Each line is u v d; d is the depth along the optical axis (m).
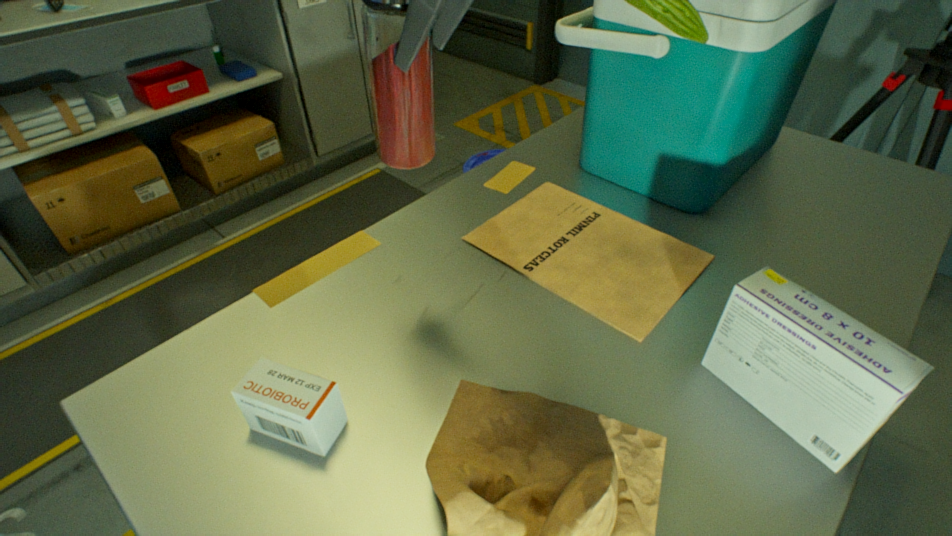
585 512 0.373
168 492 0.488
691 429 0.537
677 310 0.665
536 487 0.458
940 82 1.236
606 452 0.512
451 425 0.529
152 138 2.462
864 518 1.330
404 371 0.593
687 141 0.760
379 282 0.705
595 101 0.831
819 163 0.941
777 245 0.764
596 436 0.525
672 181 0.811
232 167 2.181
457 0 0.428
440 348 0.618
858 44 1.847
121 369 0.595
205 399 0.565
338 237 2.199
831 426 0.485
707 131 0.733
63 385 1.633
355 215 2.318
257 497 0.484
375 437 0.530
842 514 0.472
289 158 2.410
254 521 0.468
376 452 0.518
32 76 2.042
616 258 0.735
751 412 0.552
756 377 0.538
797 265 0.731
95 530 1.309
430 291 0.692
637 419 0.546
